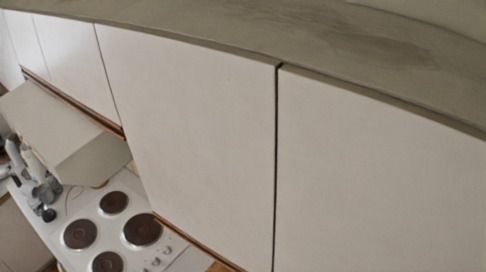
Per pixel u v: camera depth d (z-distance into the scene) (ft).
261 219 1.906
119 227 4.700
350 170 1.295
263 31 1.508
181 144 1.986
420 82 1.112
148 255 4.314
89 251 4.332
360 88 1.120
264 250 2.106
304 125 1.320
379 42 1.389
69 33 2.185
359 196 1.338
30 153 4.775
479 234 1.020
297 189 1.561
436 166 1.027
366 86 1.127
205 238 2.593
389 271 1.471
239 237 2.212
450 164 0.984
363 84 1.130
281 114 1.364
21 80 4.019
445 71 1.177
